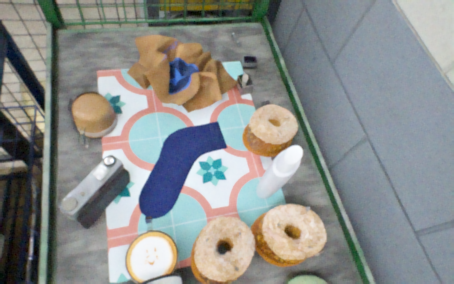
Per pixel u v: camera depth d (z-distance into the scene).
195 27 0.838
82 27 1.998
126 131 0.657
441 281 0.533
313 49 0.814
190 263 0.554
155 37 0.722
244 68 0.794
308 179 0.671
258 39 0.852
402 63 0.547
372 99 0.628
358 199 0.712
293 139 0.714
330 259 0.597
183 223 0.585
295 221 0.546
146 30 0.802
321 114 0.814
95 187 0.513
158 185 0.609
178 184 0.616
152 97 0.708
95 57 0.736
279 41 1.001
